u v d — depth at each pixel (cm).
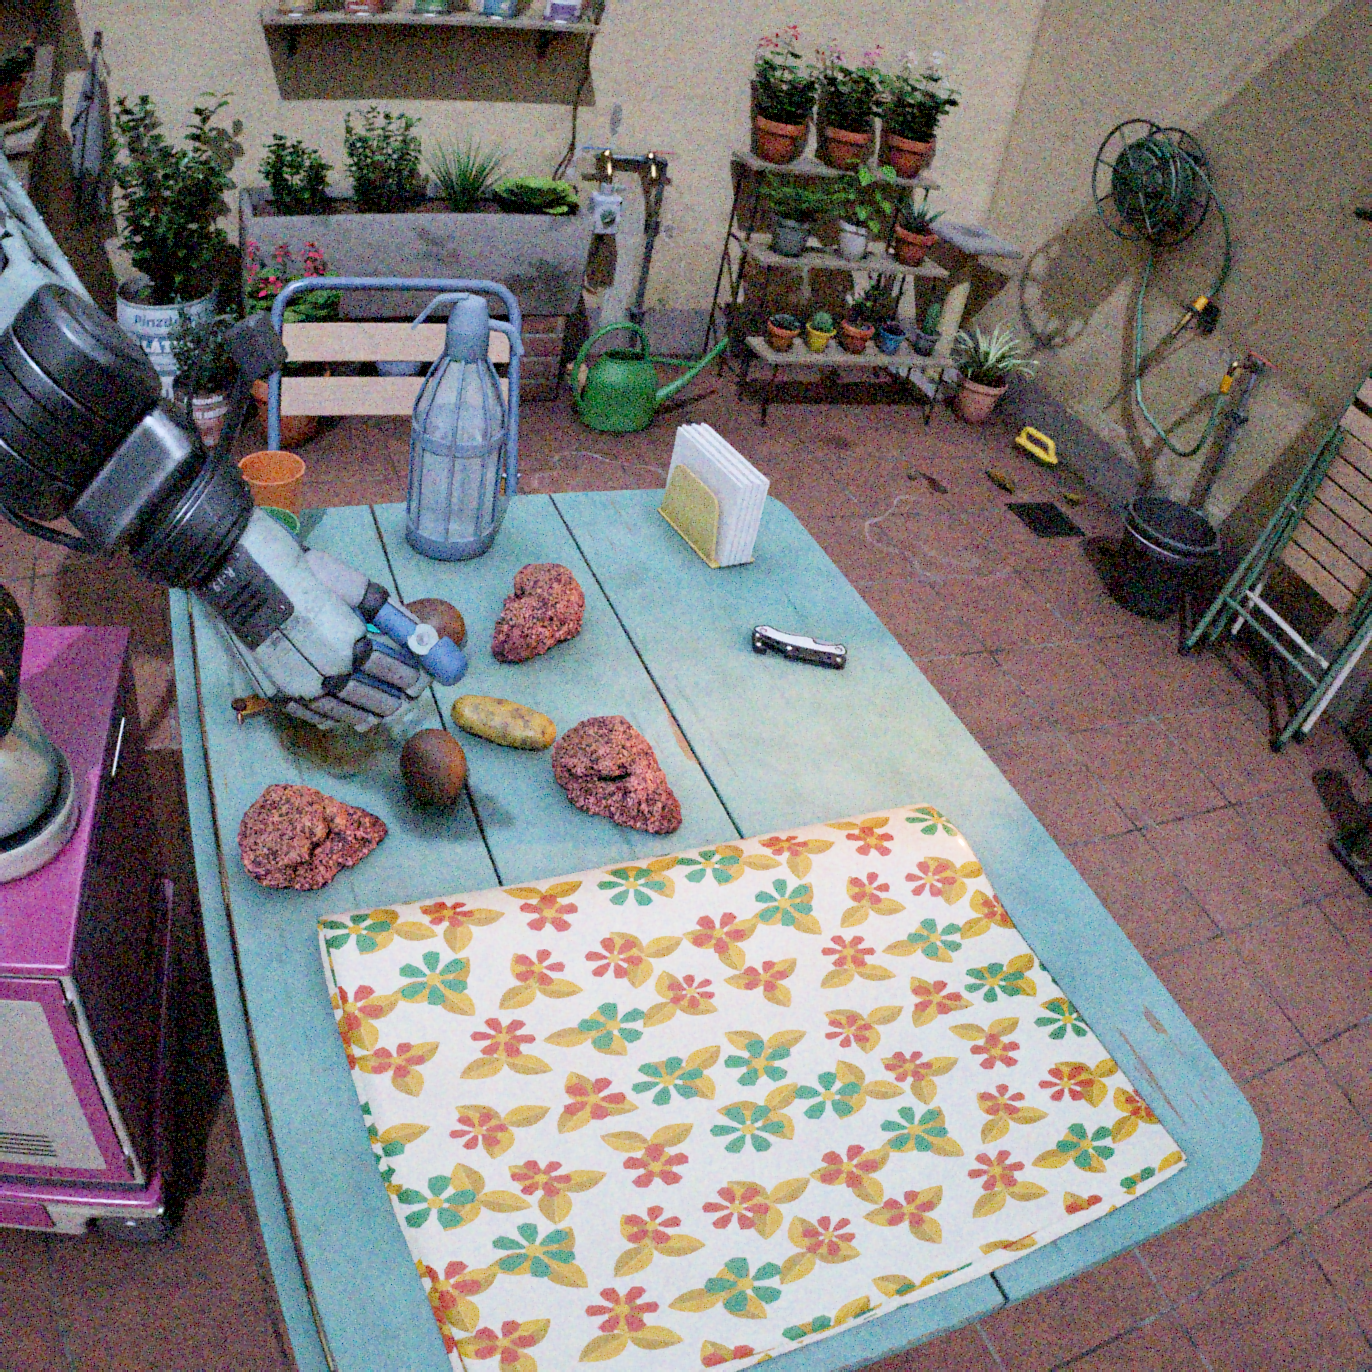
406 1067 84.5
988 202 390.4
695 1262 76.5
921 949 103.6
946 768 124.7
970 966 102.9
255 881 94.3
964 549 317.3
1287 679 299.1
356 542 136.9
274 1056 83.2
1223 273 301.3
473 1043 87.5
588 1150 82.4
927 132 349.8
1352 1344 147.6
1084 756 255.5
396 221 286.8
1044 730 260.2
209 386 279.3
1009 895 111.4
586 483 307.2
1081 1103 92.5
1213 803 250.9
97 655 130.6
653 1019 92.7
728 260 369.6
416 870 100.5
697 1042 91.7
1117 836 236.4
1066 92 346.0
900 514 325.9
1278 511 276.8
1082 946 107.7
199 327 278.8
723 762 118.9
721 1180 82.3
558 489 302.3
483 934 93.4
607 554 144.4
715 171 347.7
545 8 286.5
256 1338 128.4
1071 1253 81.6
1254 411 301.5
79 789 114.2
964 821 118.6
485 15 279.4
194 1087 155.5
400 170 289.2
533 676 123.8
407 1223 74.5
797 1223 80.3
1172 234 317.9
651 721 121.7
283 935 92.1
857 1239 79.8
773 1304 74.7
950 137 368.5
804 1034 94.1
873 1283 77.1
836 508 321.4
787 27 324.1
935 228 372.6
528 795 110.2
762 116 335.3
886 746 125.7
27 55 209.9
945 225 376.4
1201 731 271.8
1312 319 277.7
